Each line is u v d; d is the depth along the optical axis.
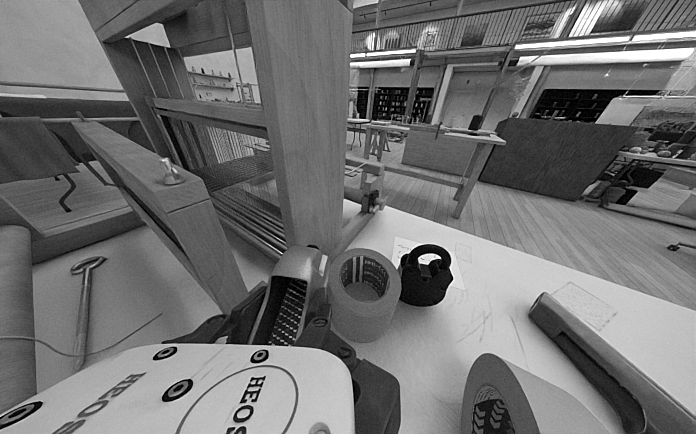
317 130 0.192
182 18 0.325
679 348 0.261
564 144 2.252
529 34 8.239
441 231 0.481
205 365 0.057
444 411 0.192
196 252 0.141
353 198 0.467
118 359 0.061
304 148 0.183
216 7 0.270
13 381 0.139
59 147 1.011
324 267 0.164
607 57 3.763
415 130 1.702
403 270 0.256
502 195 2.463
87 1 0.267
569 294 0.331
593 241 1.642
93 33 4.100
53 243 0.325
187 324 0.250
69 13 3.800
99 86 4.370
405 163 3.547
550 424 0.109
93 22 0.290
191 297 0.283
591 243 1.613
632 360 0.244
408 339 0.250
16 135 0.905
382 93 9.419
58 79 3.909
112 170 0.346
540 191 2.558
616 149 2.051
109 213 1.568
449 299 0.307
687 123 3.577
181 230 0.128
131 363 0.058
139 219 0.401
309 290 0.122
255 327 0.113
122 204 1.703
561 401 0.124
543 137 2.326
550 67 6.075
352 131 7.524
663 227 1.952
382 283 0.284
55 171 1.026
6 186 1.865
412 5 9.021
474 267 0.375
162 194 0.113
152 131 0.390
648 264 1.414
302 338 0.083
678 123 3.657
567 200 2.444
